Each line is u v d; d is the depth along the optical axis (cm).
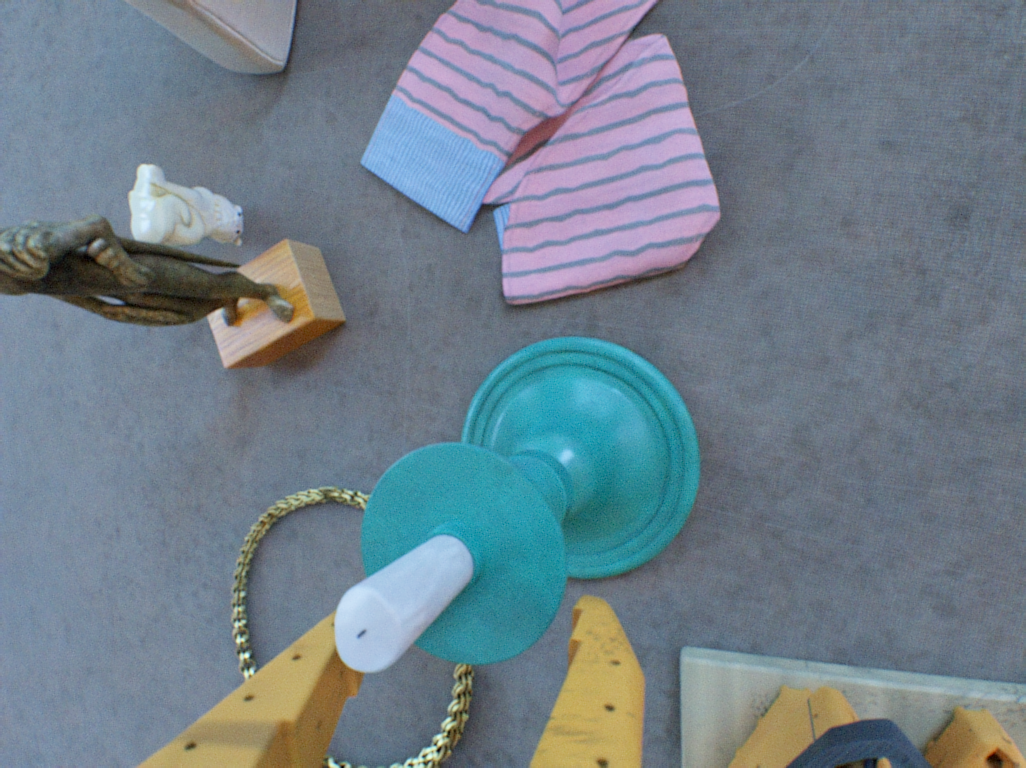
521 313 23.6
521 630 11.3
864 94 19.0
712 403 21.2
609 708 8.1
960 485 18.5
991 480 18.2
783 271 20.1
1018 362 17.8
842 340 19.6
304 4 26.7
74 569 34.4
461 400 24.7
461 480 11.6
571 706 8.0
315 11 26.5
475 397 23.6
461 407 24.7
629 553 21.6
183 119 29.6
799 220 19.9
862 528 19.6
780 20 19.8
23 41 34.1
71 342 33.5
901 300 18.9
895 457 19.2
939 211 18.4
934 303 18.6
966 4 17.8
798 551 20.3
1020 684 18.0
